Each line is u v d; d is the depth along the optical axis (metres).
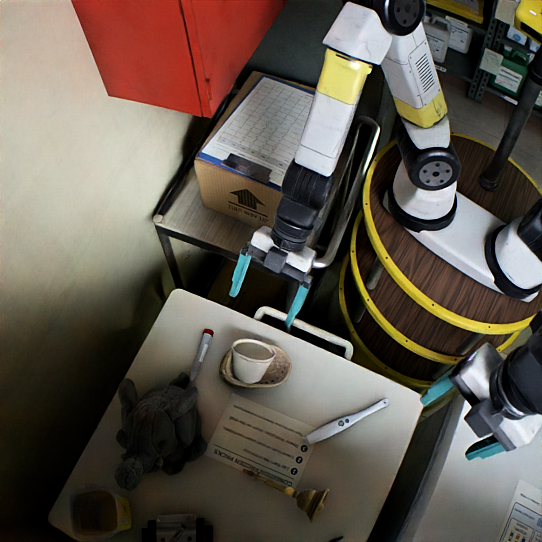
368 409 0.968
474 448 0.528
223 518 0.988
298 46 1.100
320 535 0.931
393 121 1.888
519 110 0.743
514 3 1.348
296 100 1.047
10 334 0.957
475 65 1.975
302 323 1.099
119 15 0.658
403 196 0.948
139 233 1.260
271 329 1.087
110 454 1.082
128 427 0.876
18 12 0.594
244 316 1.111
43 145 0.796
